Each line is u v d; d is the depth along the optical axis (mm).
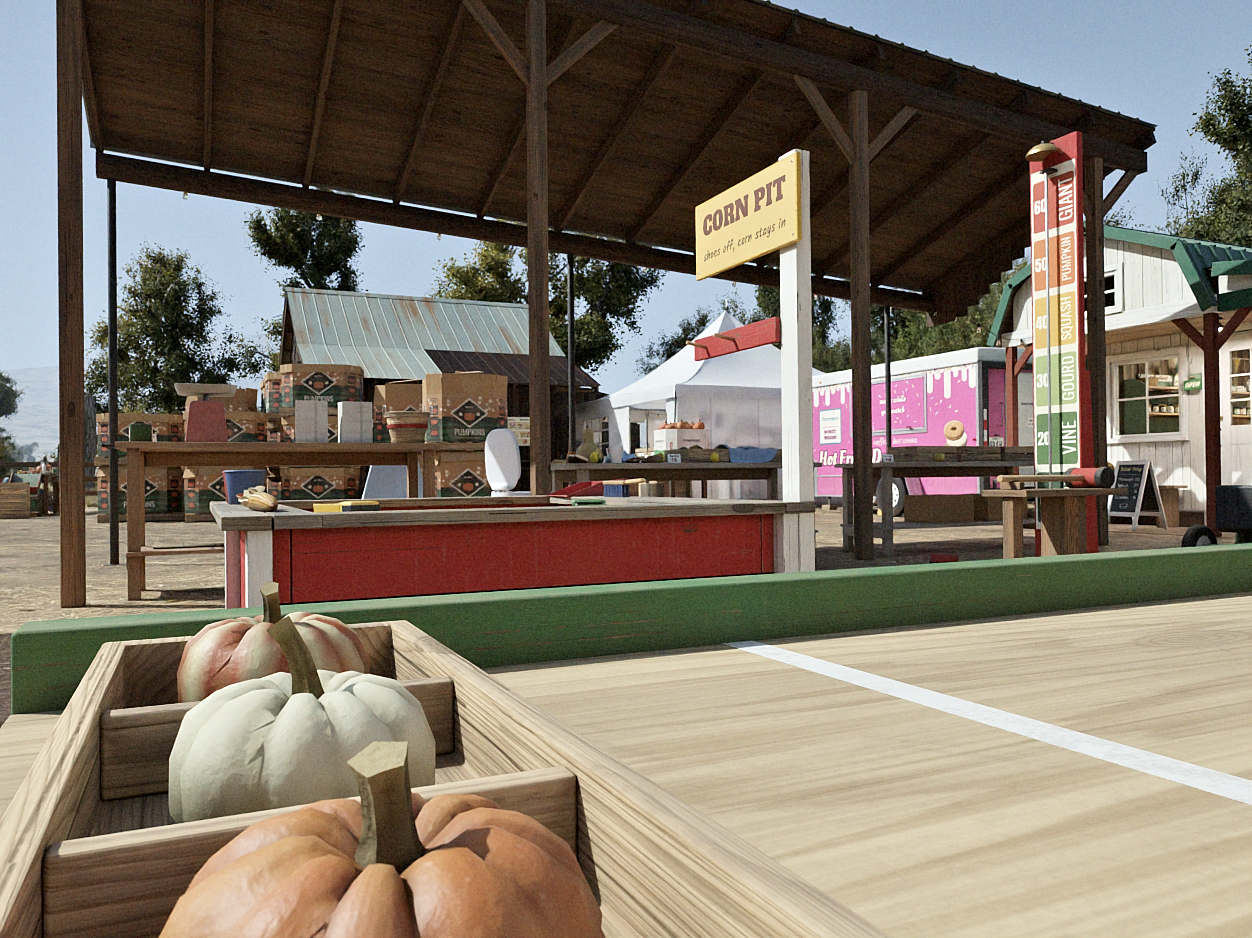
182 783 303
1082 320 4463
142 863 243
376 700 331
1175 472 10166
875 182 8298
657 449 14440
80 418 4559
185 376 46196
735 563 2505
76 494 4549
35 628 575
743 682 626
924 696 579
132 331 41936
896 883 315
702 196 8289
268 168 7419
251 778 298
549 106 6986
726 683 624
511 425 19932
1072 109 7528
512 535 2240
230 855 194
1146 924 284
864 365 6613
